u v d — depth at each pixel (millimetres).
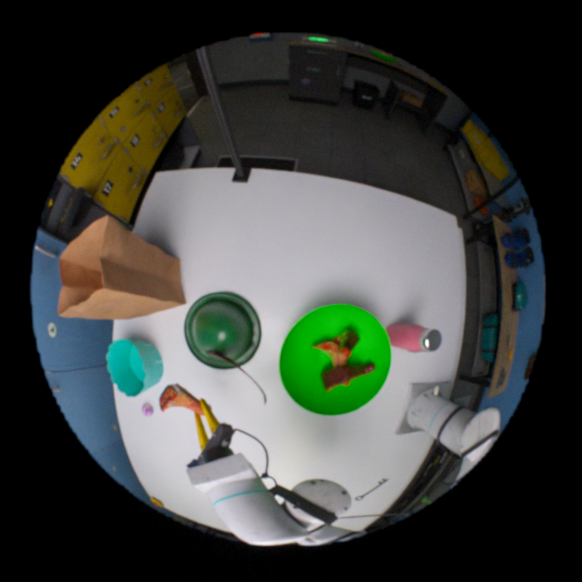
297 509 161
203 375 596
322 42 687
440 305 617
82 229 559
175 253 647
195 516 468
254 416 578
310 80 1276
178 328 615
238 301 620
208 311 535
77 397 429
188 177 687
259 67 1374
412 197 1461
